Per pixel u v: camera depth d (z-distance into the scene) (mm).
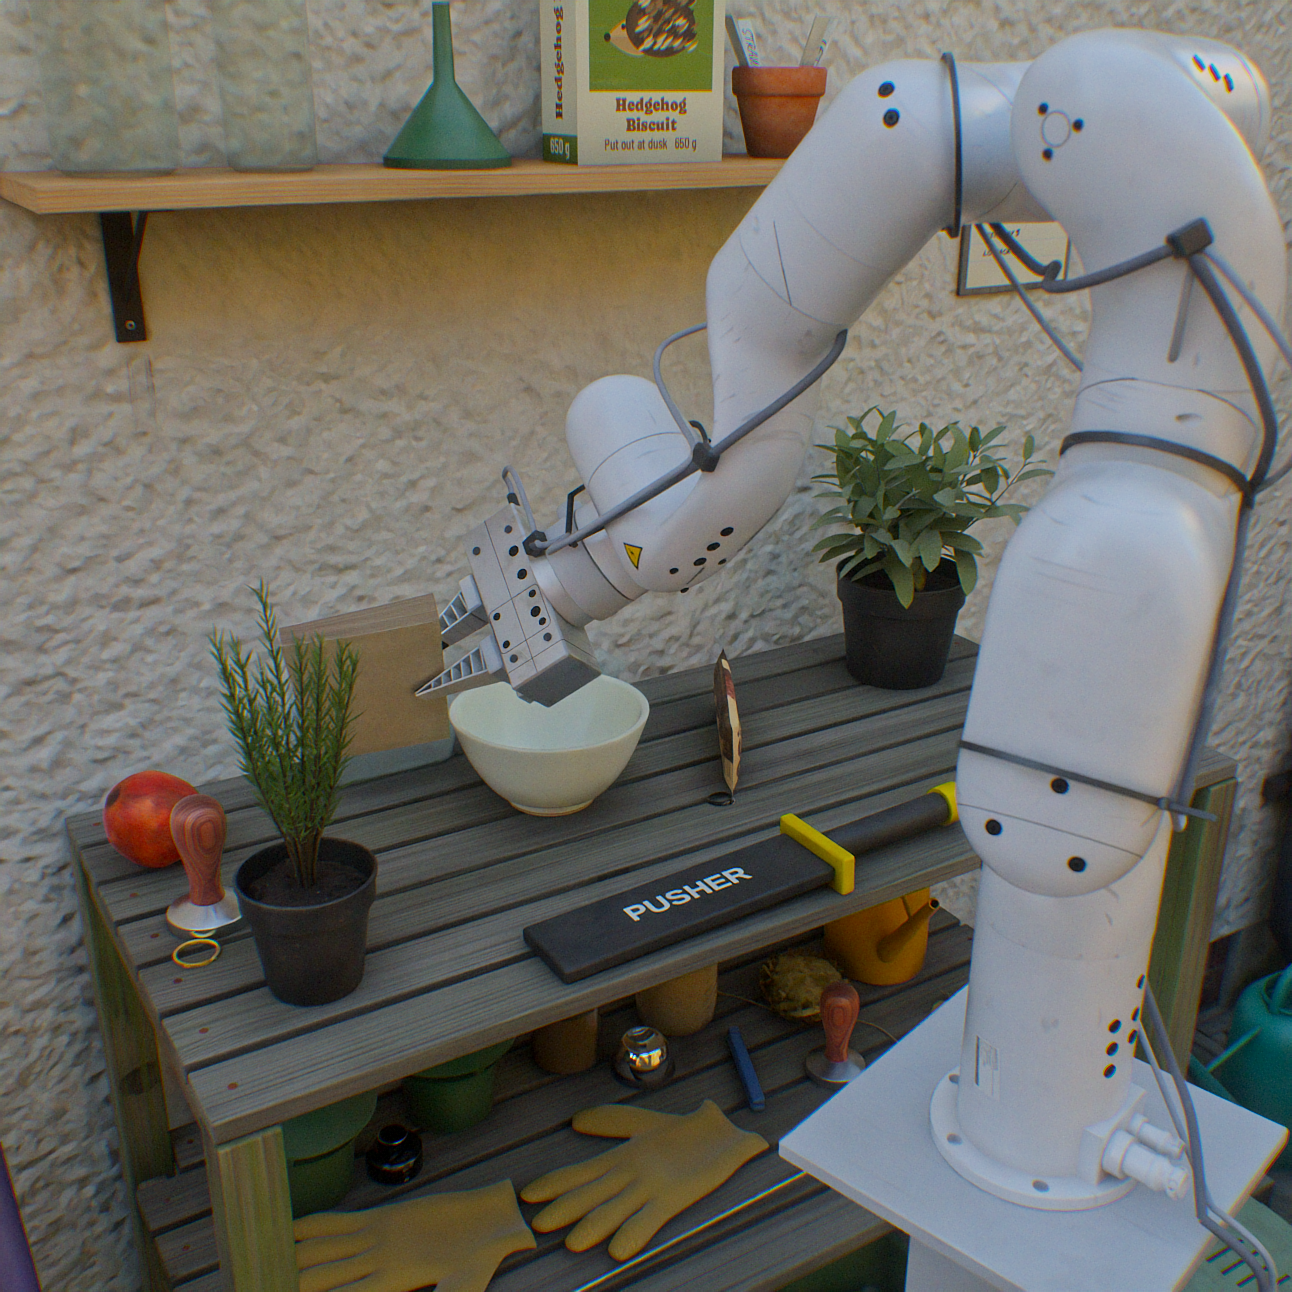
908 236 725
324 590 1265
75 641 1164
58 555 1135
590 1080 1380
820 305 754
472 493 1312
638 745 1295
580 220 1280
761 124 1238
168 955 985
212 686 1239
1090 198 613
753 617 1540
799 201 728
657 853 1115
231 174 1014
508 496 1046
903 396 1551
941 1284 866
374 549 1278
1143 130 588
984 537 1690
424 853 1113
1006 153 730
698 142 1194
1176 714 617
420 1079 1274
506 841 1131
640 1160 1253
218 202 960
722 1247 1184
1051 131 612
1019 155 636
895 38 1396
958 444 1302
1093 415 664
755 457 797
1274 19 1666
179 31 1059
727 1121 1319
